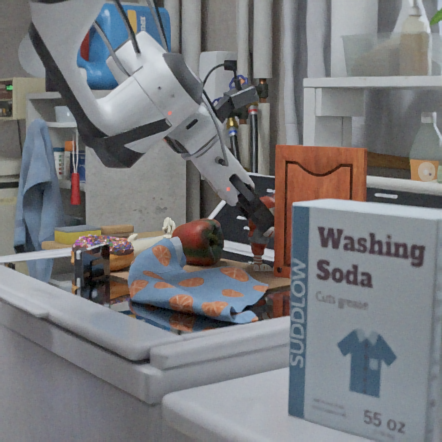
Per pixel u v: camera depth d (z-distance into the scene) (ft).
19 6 11.100
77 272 4.213
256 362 3.389
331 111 6.425
